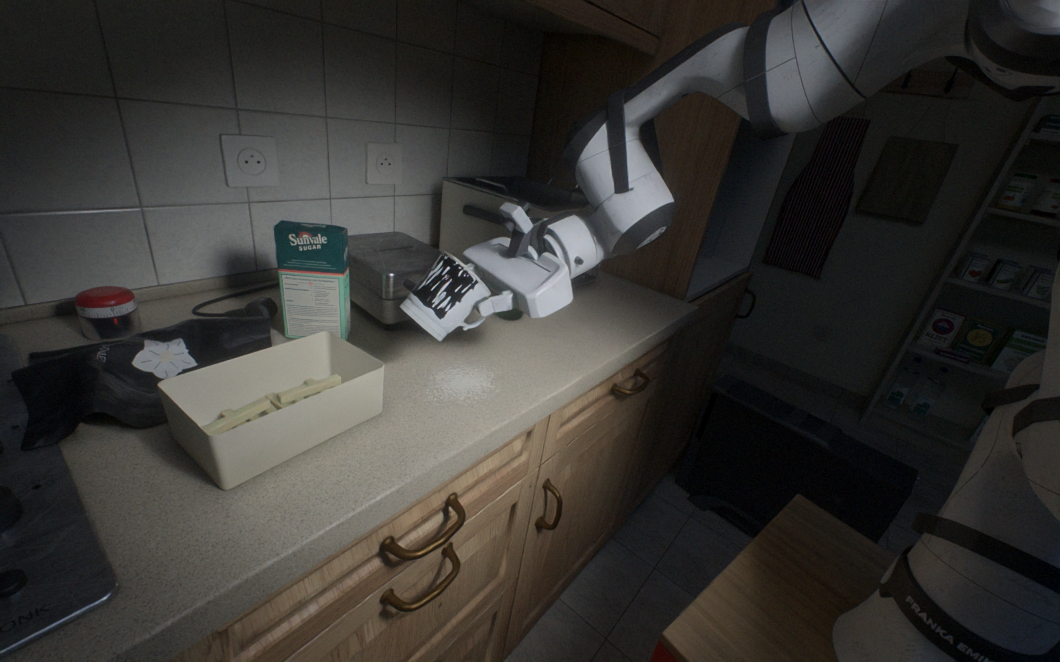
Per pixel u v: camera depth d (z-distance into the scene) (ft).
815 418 5.076
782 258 8.888
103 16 1.948
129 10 1.999
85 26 1.920
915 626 1.444
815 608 1.848
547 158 4.200
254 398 1.816
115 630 1.063
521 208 1.919
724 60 1.484
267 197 2.713
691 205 3.495
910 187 7.332
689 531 5.392
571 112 3.928
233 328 2.148
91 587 1.120
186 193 2.404
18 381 1.609
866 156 7.753
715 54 1.505
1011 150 6.229
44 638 1.029
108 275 2.286
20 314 2.086
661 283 3.812
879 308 8.180
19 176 1.937
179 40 2.159
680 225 3.588
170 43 2.139
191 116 2.299
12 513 1.223
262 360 1.791
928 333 7.470
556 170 4.172
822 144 7.941
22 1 1.773
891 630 1.520
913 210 7.425
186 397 1.607
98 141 2.079
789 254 8.757
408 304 1.849
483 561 2.543
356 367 1.934
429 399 2.035
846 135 7.702
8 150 1.887
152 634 1.072
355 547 1.681
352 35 2.734
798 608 1.837
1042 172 6.568
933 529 1.439
